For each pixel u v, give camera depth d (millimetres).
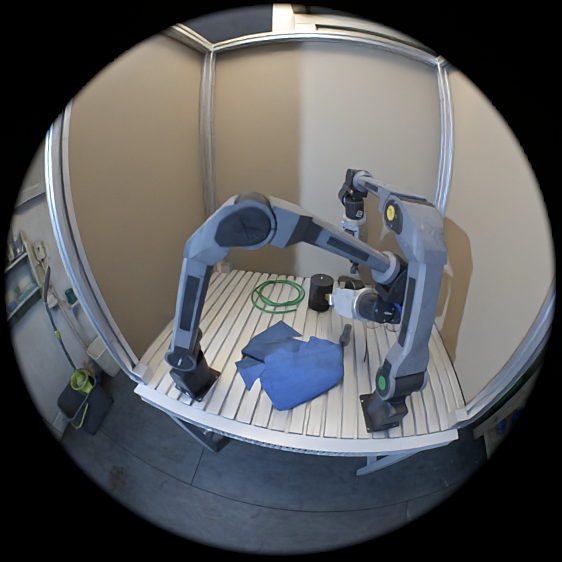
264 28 575
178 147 500
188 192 610
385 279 304
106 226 331
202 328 583
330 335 576
